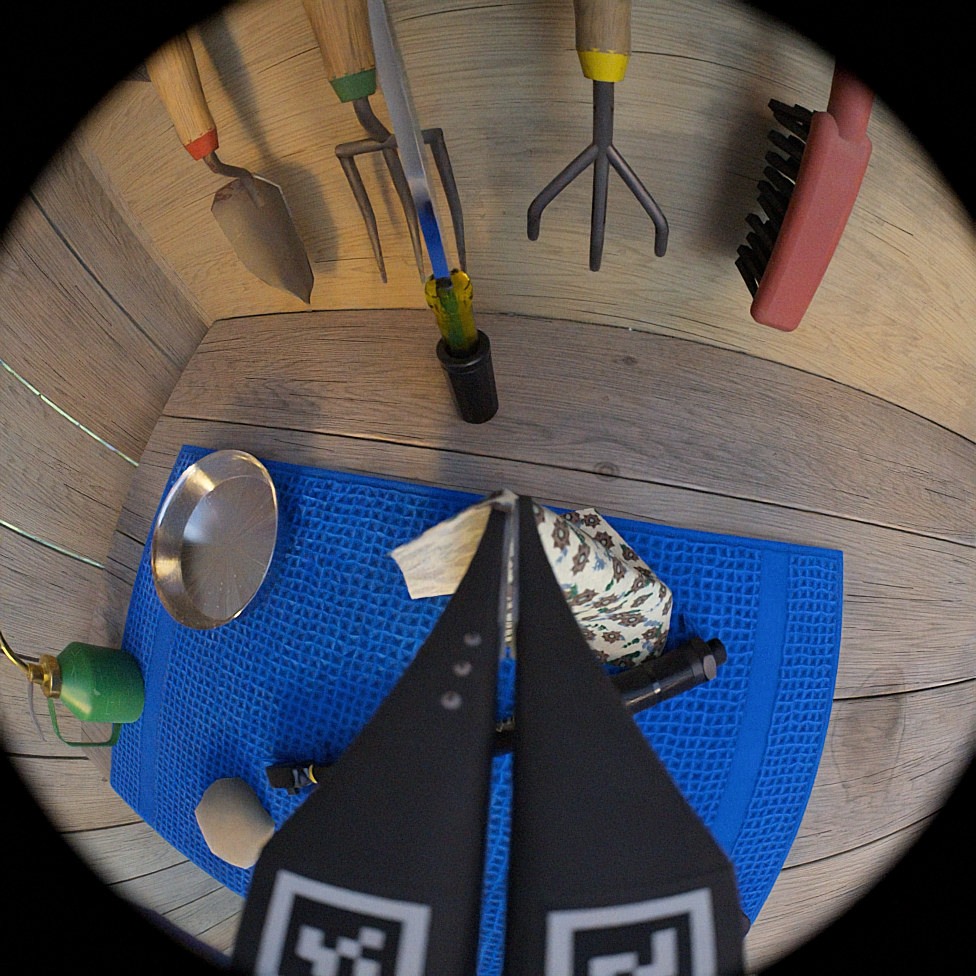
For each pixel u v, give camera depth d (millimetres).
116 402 349
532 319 368
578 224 263
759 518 273
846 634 226
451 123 198
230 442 357
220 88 146
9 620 190
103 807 251
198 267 351
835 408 299
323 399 360
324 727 247
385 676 260
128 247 292
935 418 271
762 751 205
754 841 174
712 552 266
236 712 254
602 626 234
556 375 340
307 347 391
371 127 150
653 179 208
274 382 379
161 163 203
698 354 335
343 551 298
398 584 284
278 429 354
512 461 314
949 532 229
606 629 235
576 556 156
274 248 260
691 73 123
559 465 310
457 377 267
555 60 141
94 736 243
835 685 212
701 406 314
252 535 298
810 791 180
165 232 292
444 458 321
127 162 186
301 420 354
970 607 192
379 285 366
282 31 111
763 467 288
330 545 301
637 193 163
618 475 302
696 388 322
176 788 224
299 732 246
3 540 194
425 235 176
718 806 194
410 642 268
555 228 272
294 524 311
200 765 235
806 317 263
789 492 277
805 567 250
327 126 200
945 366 208
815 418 298
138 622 291
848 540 253
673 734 223
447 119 195
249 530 300
